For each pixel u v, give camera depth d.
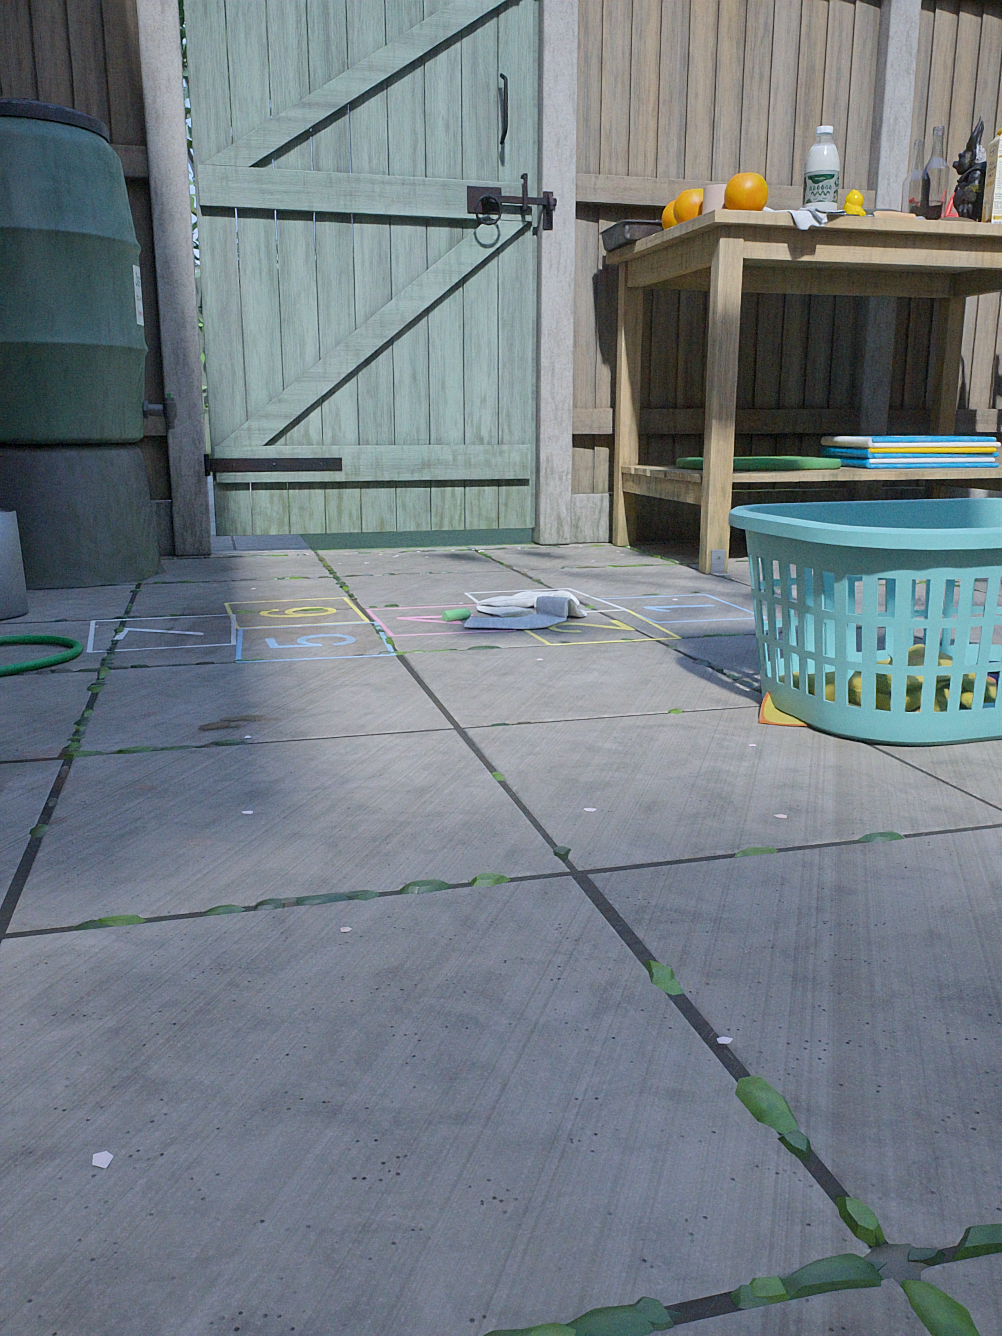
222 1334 0.461
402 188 2.977
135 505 2.594
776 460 2.902
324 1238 0.515
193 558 2.990
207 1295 0.482
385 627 2.004
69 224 2.336
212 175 2.848
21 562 2.120
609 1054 0.665
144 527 2.639
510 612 2.115
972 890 0.895
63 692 1.539
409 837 1.005
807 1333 0.462
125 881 0.910
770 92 3.224
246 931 0.823
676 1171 0.562
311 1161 0.568
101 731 1.343
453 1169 0.563
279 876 0.920
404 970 0.765
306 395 3.031
